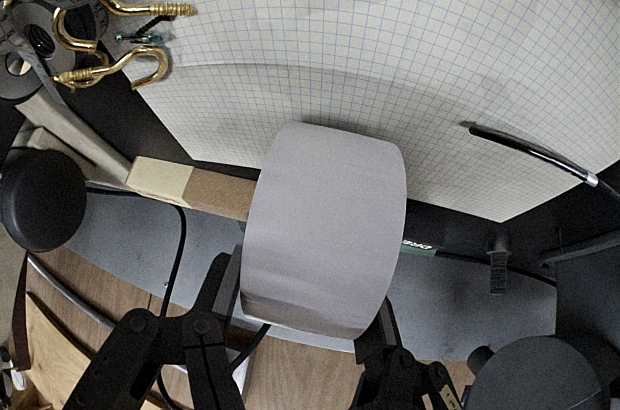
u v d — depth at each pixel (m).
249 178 0.213
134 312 0.053
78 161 0.185
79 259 0.356
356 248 0.070
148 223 0.360
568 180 0.083
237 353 0.266
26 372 0.231
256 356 0.309
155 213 0.365
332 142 0.083
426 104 0.086
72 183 0.171
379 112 0.100
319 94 0.098
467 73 0.063
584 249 0.130
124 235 0.355
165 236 0.352
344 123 0.114
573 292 0.145
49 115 0.106
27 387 0.213
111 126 0.152
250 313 0.088
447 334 0.295
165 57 0.079
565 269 0.166
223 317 0.068
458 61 0.060
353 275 0.071
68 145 0.166
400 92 0.084
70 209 0.172
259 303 0.081
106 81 0.096
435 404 0.061
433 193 0.158
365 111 0.101
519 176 0.104
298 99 0.104
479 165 0.111
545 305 0.288
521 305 0.295
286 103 0.108
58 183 0.149
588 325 0.108
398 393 0.061
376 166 0.078
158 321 0.059
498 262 0.185
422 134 0.105
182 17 0.061
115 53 0.075
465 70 0.062
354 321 0.079
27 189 0.113
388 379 0.065
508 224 0.168
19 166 0.104
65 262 0.354
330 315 0.078
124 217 0.365
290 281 0.074
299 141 0.081
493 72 0.057
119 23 0.057
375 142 0.090
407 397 0.060
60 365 0.261
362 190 0.073
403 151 0.123
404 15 0.051
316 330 0.089
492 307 0.301
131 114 0.133
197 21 0.064
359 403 0.071
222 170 0.207
